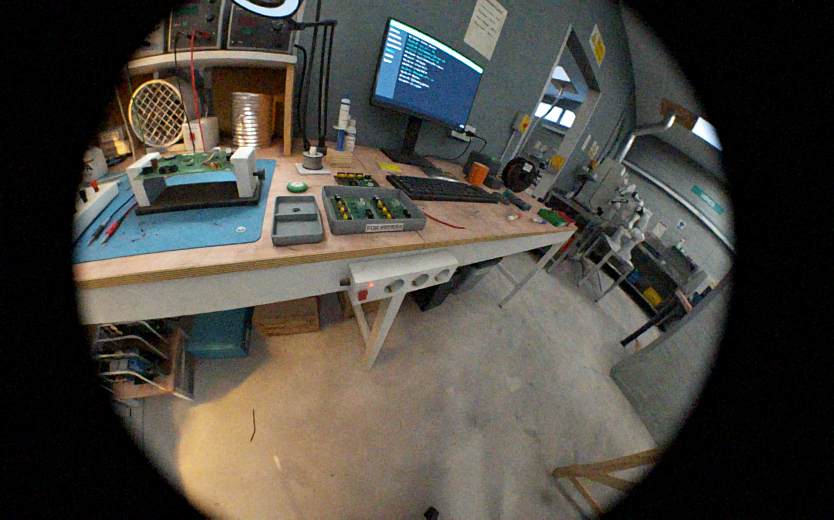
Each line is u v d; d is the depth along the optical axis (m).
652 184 2.296
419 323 1.159
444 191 0.535
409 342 1.041
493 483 0.537
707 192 1.312
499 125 1.091
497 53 0.743
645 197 2.467
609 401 0.918
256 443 0.475
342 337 0.954
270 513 0.294
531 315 1.489
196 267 0.165
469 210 0.535
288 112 0.421
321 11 0.408
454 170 0.955
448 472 0.571
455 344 1.105
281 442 0.516
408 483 0.516
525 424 0.781
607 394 0.969
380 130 0.826
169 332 0.500
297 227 0.264
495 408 0.839
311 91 0.594
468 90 0.689
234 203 0.255
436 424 0.734
